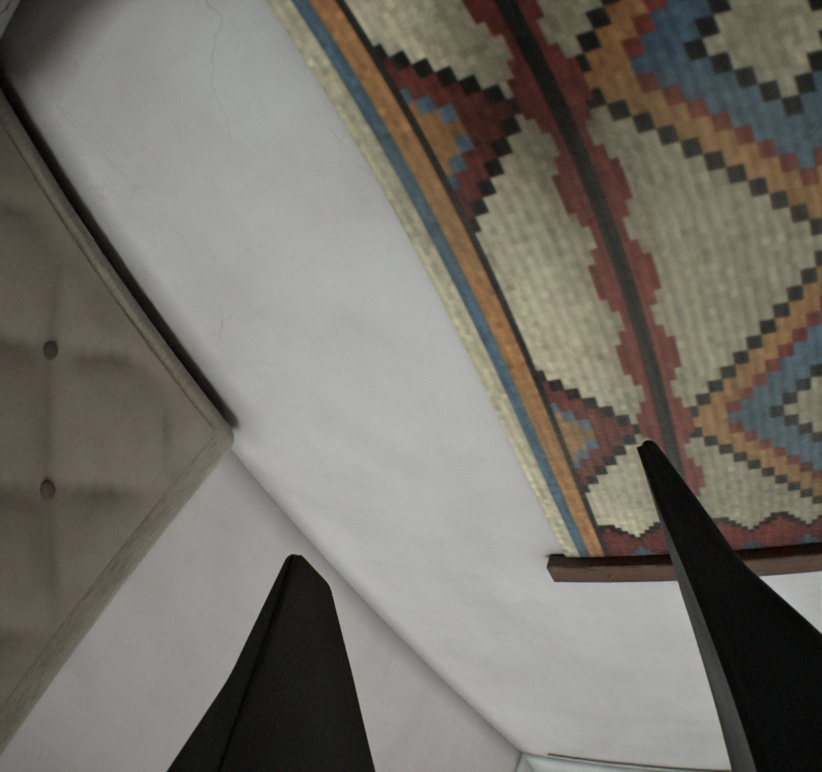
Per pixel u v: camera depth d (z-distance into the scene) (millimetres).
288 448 732
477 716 1206
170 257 582
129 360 597
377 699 951
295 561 100
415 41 331
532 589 723
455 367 520
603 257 383
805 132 262
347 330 546
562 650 816
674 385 425
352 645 928
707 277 356
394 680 998
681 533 64
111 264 637
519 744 1302
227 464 792
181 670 660
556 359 460
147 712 602
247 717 74
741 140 286
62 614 479
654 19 262
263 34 370
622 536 571
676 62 274
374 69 356
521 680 964
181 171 495
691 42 262
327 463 716
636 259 373
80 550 504
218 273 568
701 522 63
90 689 550
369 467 683
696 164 310
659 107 297
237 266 549
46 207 525
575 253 391
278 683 83
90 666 559
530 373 482
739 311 360
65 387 522
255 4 354
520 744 1299
